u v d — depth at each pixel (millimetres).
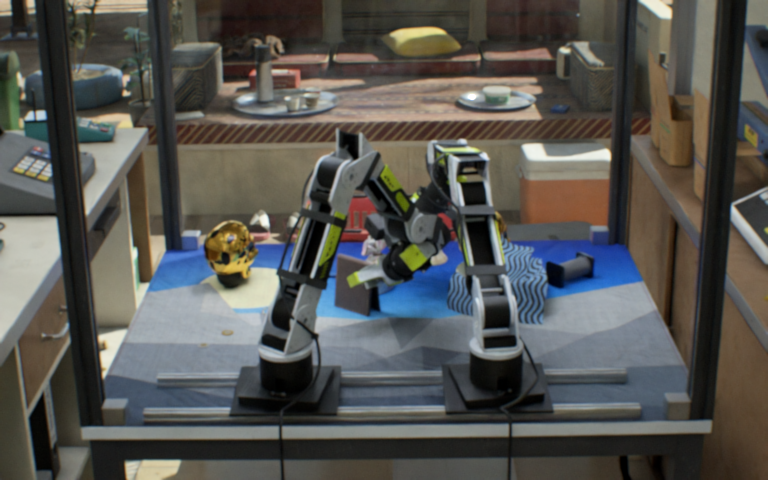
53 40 1906
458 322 2528
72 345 2075
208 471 2991
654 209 3131
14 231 2600
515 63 6176
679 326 2957
